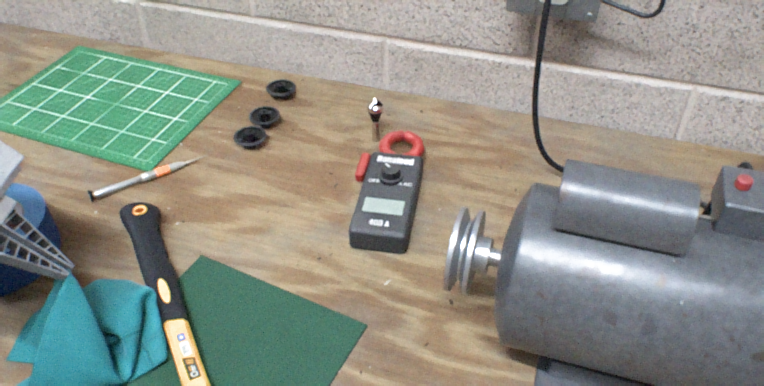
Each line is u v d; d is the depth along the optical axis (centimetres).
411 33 89.4
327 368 59.8
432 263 69.7
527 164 81.9
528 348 54.1
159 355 59.9
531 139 85.8
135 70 99.3
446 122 88.9
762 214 48.1
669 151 83.6
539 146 76.6
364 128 88.1
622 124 87.7
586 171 49.3
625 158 82.6
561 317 50.4
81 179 80.8
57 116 90.4
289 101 93.1
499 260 55.9
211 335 62.7
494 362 60.4
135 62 101.1
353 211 75.9
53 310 55.1
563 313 50.2
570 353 52.2
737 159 82.2
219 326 63.4
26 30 110.1
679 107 83.6
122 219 72.5
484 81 90.4
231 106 92.4
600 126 89.0
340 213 75.7
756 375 47.3
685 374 49.3
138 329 60.3
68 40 107.3
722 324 47.1
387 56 93.2
